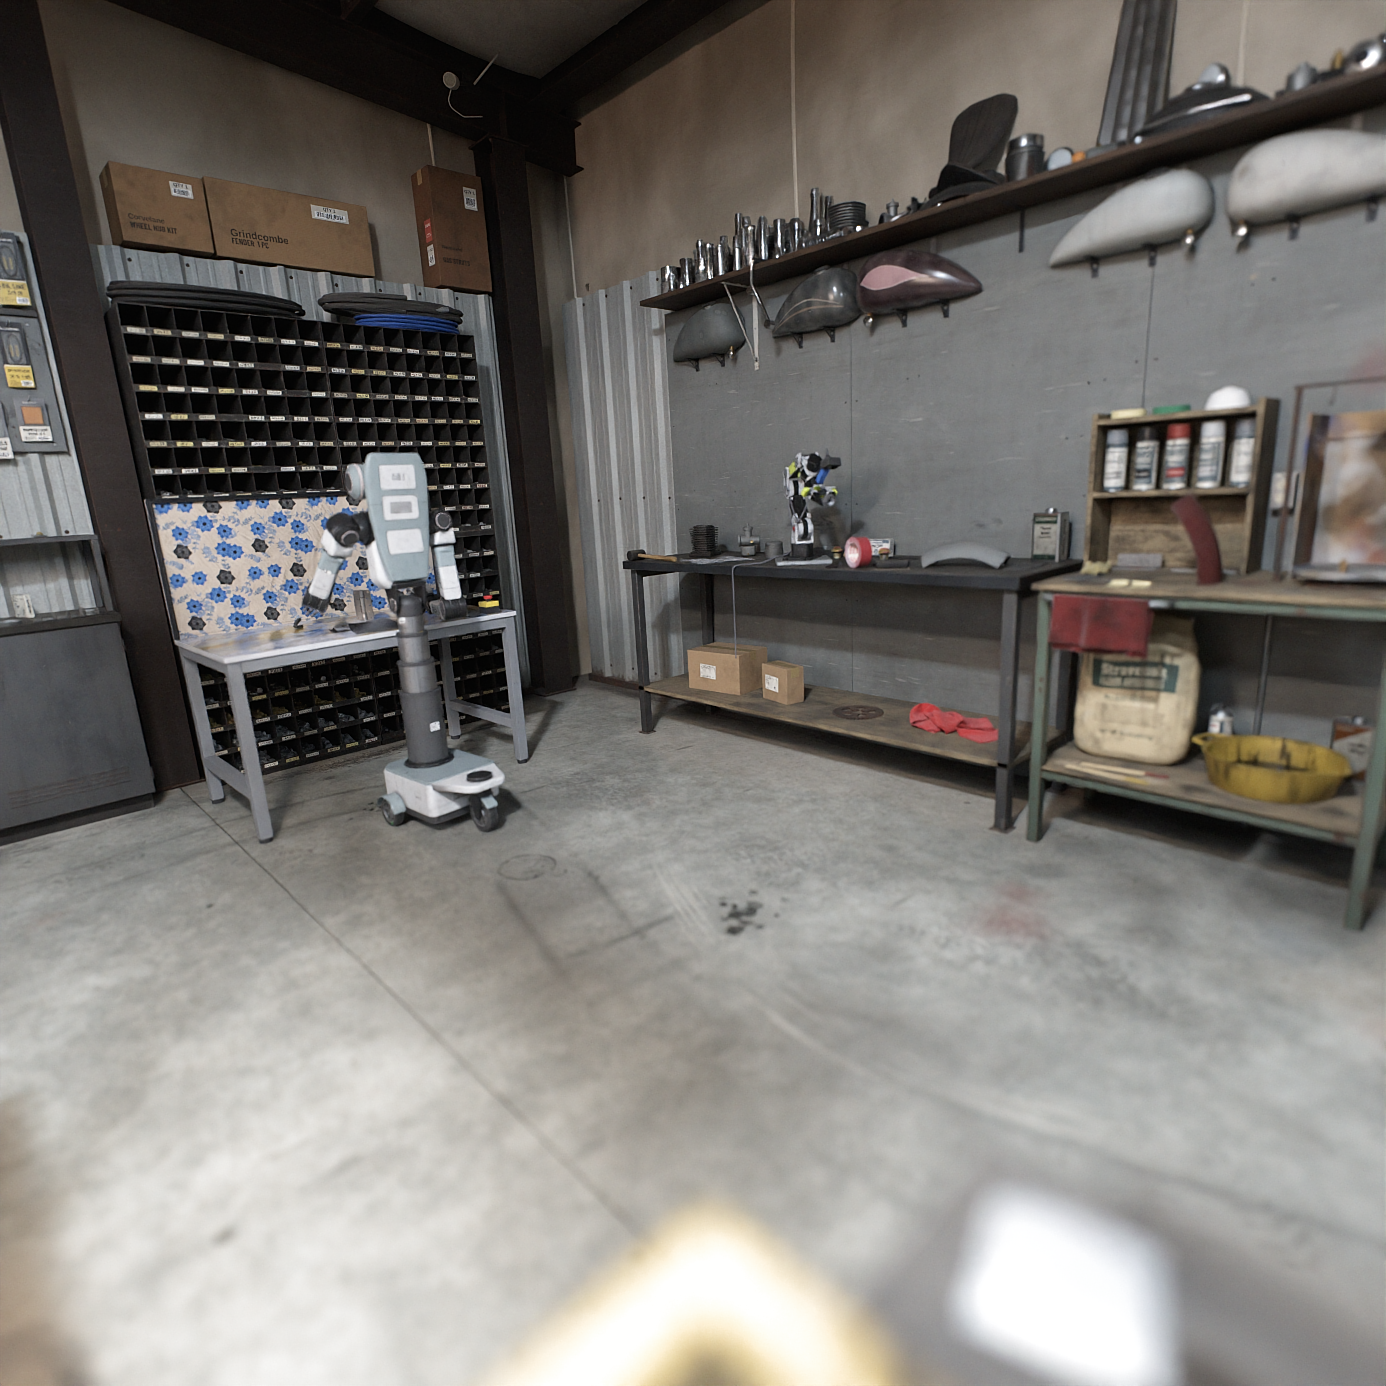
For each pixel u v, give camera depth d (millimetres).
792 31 3706
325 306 3983
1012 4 3025
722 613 4517
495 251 4808
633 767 3804
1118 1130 1571
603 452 5083
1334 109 2254
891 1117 1634
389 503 3040
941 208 2936
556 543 5150
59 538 3321
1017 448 3147
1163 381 2745
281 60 3825
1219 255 2564
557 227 5182
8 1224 1497
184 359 3504
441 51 4386
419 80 4248
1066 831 2881
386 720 4532
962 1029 1882
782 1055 1829
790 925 2366
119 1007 2147
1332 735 2493
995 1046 1820
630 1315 314
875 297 3285
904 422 3474
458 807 3183
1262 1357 419
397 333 4162
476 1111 1711
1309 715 2636
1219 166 2519
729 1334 307
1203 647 2819
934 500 3446
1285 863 2569
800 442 3893
